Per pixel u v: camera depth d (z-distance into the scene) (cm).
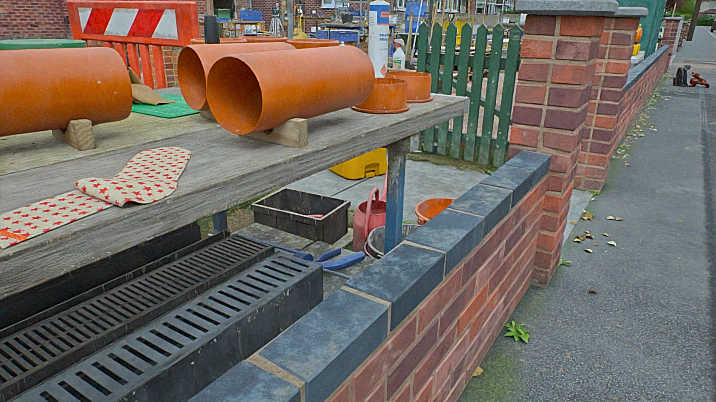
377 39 120.2
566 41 156.6
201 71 88.3
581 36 154.0
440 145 338.0
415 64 402.1
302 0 1191.5
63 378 71.2
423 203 201.2
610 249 218.4
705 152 383.2
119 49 253.4
